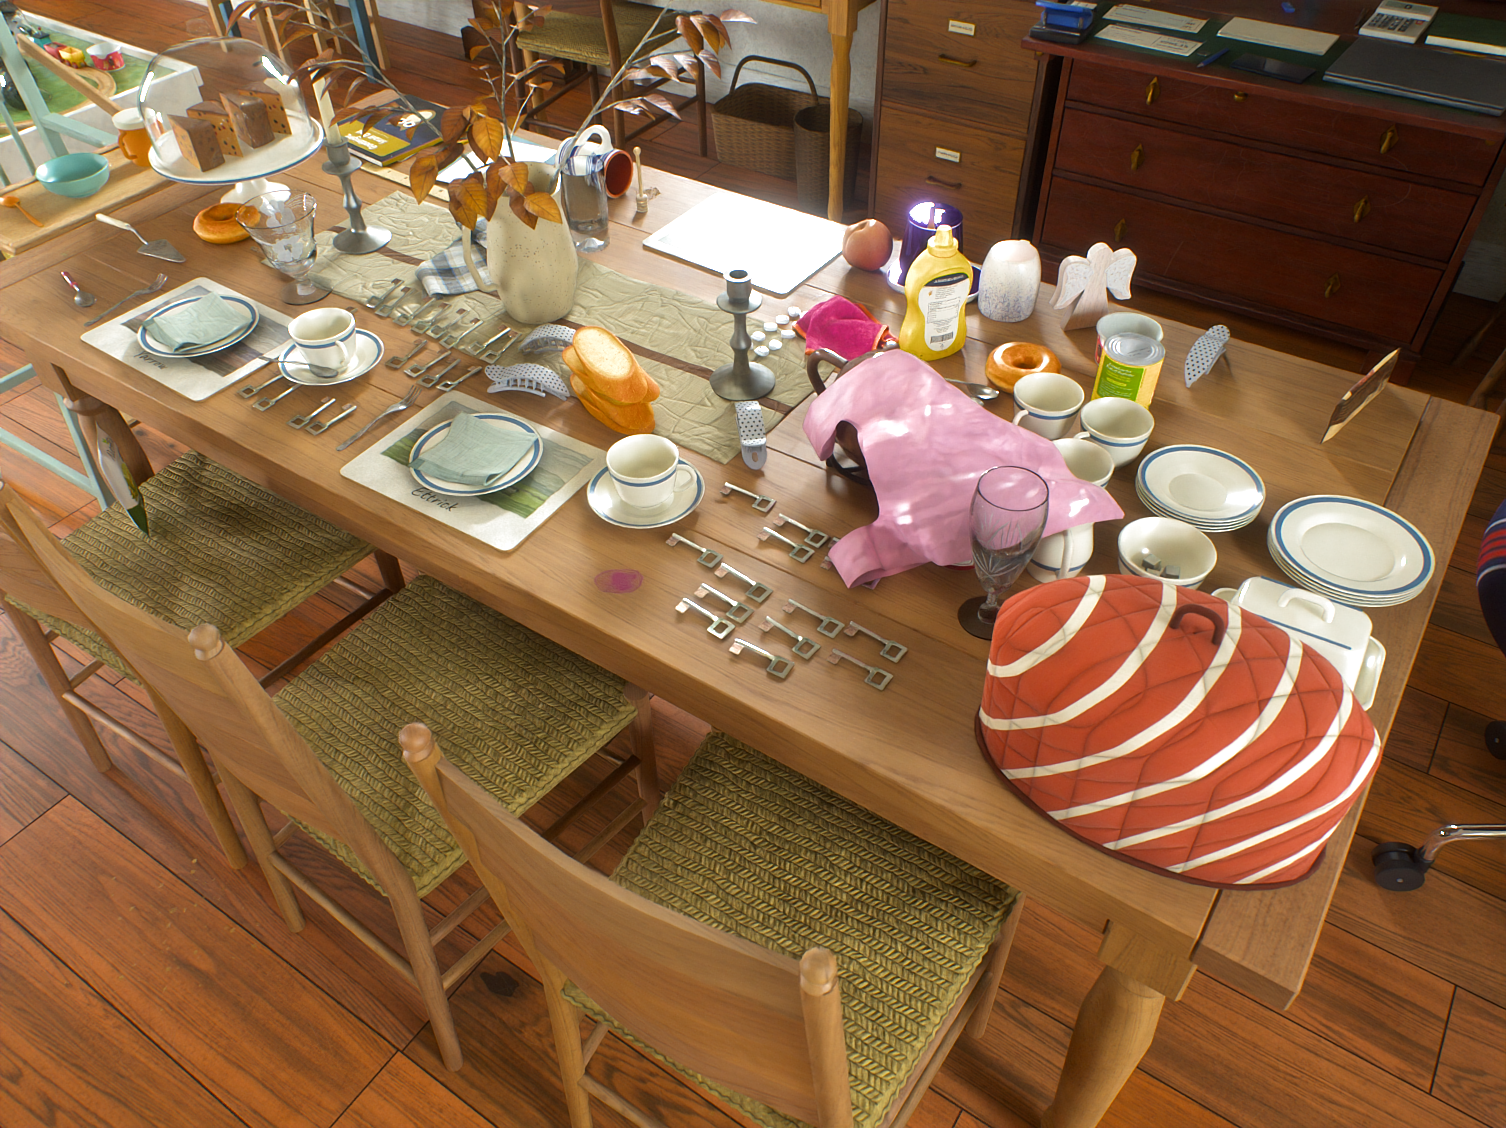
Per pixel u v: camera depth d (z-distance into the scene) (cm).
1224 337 160.4
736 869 140.4
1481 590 149.4
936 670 122.1
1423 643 224.0
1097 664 97.0
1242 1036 169.7
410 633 169.9
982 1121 161.9
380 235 191.1
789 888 138.7
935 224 168.9
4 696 221.8
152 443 278.3
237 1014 175.3
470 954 159.0
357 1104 165.3
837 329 166.4
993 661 106.5
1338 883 187.3
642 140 396.3
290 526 187.8
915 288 155.3
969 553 125.8
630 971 95.6
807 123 352.3
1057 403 151.1
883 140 326.7
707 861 141.1
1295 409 153.6
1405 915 183.1
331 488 146.0
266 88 196.5
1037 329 168.9
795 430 152.7
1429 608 127.1
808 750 117.6
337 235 192.1
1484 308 308.5
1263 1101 163.1
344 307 177.3
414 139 217.4
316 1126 163.3
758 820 145.8
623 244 189.8
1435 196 256.9
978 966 144.6
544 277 165.9
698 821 145.4
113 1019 175.3
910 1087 134.5
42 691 222.5
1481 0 260.0
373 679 163.4
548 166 164.9
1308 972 176.6
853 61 378.0
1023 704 103.3
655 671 125.9
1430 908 183.9
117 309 178.0
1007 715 106.6
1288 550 130.0
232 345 169.3
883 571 132.6
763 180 372.7
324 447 152.1
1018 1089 164.8
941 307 157.8
